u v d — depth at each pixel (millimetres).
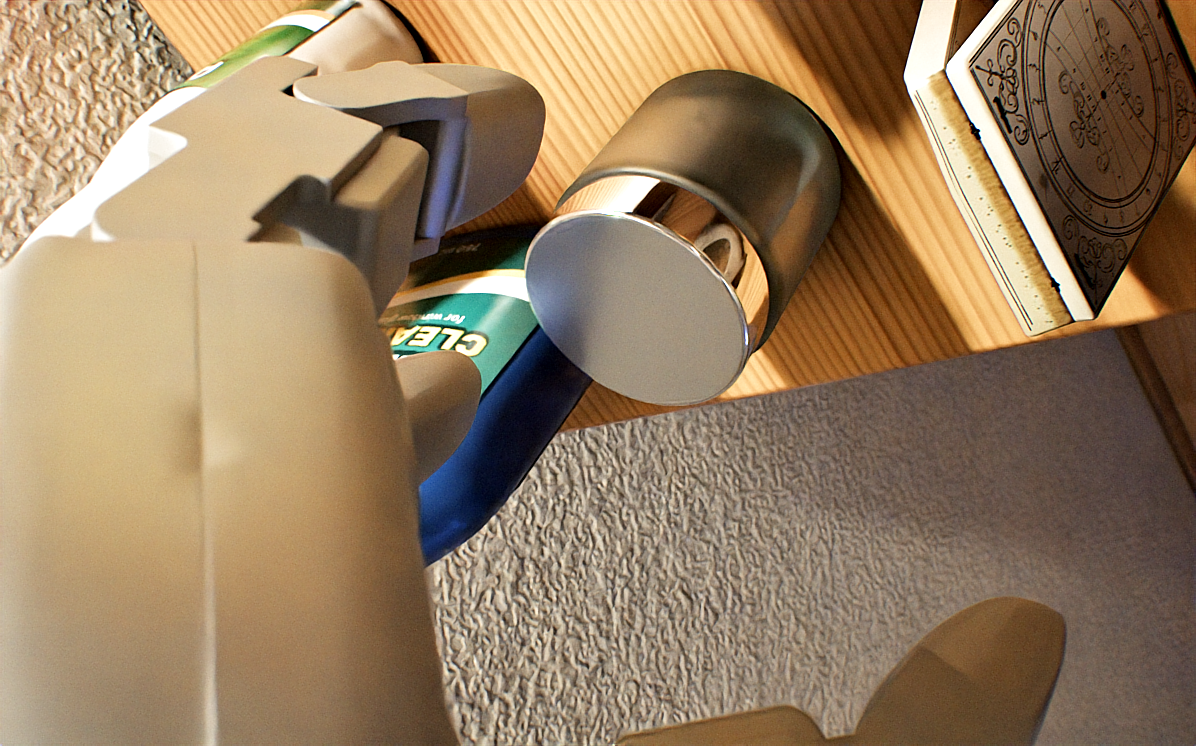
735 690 600
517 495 512
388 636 70
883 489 755
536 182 360
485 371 315
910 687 111
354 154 122
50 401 72
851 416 742
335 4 326
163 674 62
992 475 884
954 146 198
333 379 83
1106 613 1003
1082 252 207
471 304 337
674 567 582
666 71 306
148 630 63
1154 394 1192
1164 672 1083
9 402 72
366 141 127
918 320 322
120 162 285
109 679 61
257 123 123
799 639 652
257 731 62
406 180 127
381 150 132
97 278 84
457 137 153
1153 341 1194
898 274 315
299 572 69
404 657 70
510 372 318
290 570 69
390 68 152
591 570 537
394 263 133
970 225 206
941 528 805
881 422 770
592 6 303
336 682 66
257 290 88
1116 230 215
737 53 291
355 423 80
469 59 338
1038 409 977
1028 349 985
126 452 71
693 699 574
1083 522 1004
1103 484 1058
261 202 106
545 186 359
